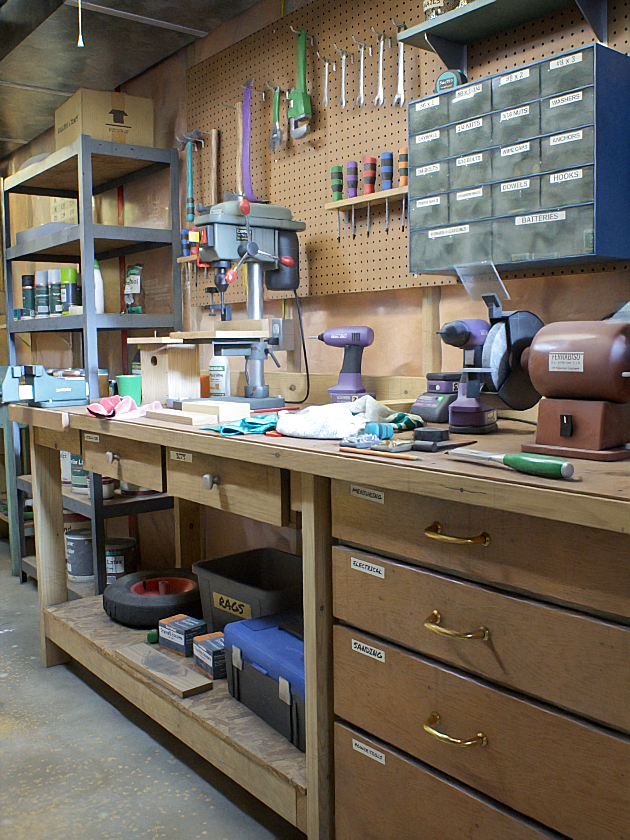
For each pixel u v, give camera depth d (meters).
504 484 1.065
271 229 2.261
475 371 1.323
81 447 2.312
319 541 1.472
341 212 2.302
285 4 2.500
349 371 2.157
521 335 1.381
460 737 1.241
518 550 1.130
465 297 2.026
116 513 2.959
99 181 3.489
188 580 2.675
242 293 2.727
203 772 2.010
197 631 2.236
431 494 1.171
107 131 2.905
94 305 2.849
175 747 2.139
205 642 2.113
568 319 1.798
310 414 1.574
